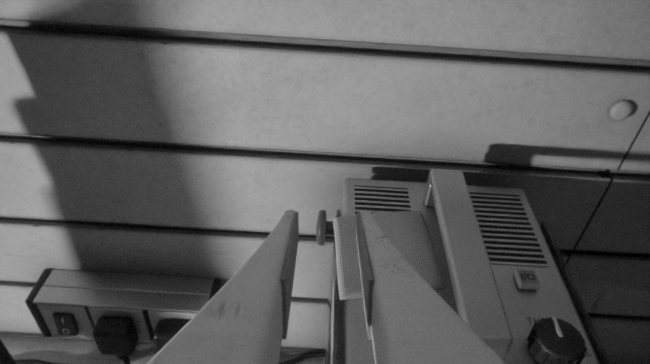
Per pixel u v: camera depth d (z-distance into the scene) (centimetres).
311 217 46.8
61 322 50.5
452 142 40.9
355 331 29.7
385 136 40.7
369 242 15.0
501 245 35.9
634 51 35.4
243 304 11.1
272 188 44.6
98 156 42.8
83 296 50.1
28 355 59.4
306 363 60.6
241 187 44.6
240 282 12.2
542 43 35.2
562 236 47.6
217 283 52.2
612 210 45.3
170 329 49.0
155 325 51.1
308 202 45.6
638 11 33.6
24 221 48.8
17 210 47.2
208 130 40.8
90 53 36.6
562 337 28.2
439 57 36.5
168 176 44.0
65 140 43.1
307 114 39.5
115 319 49.5
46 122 40.7
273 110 39.4
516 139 40.5
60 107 39.7
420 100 38.4
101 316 50.3
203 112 39.7
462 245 31.5
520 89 37.6
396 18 34.3
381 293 11.8
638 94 37.6
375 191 39.9
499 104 38.5
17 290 55.2
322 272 51.9
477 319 27.2
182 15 34.6
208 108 39.4
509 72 36.7
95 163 43.3
